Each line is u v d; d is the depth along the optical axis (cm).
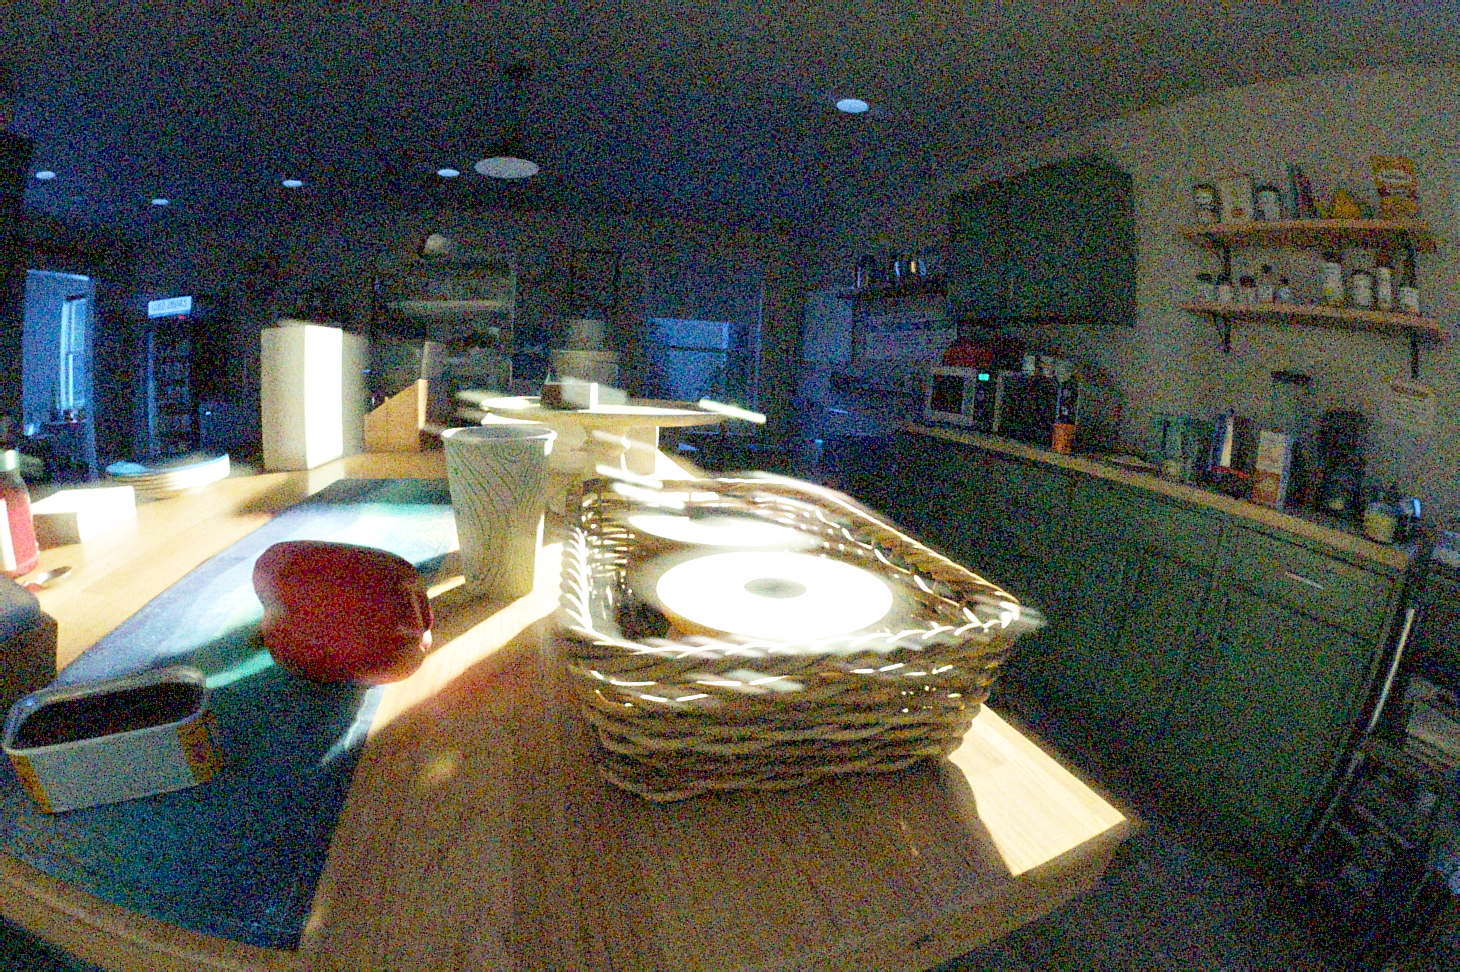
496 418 87.3
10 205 90.8
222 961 9.2
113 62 104.3
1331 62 66.8
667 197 421.9
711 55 200.5
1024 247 218.3
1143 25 110.6
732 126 277.4
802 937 14.1
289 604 22.1
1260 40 83.1
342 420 153.5
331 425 85.9
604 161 340.3
